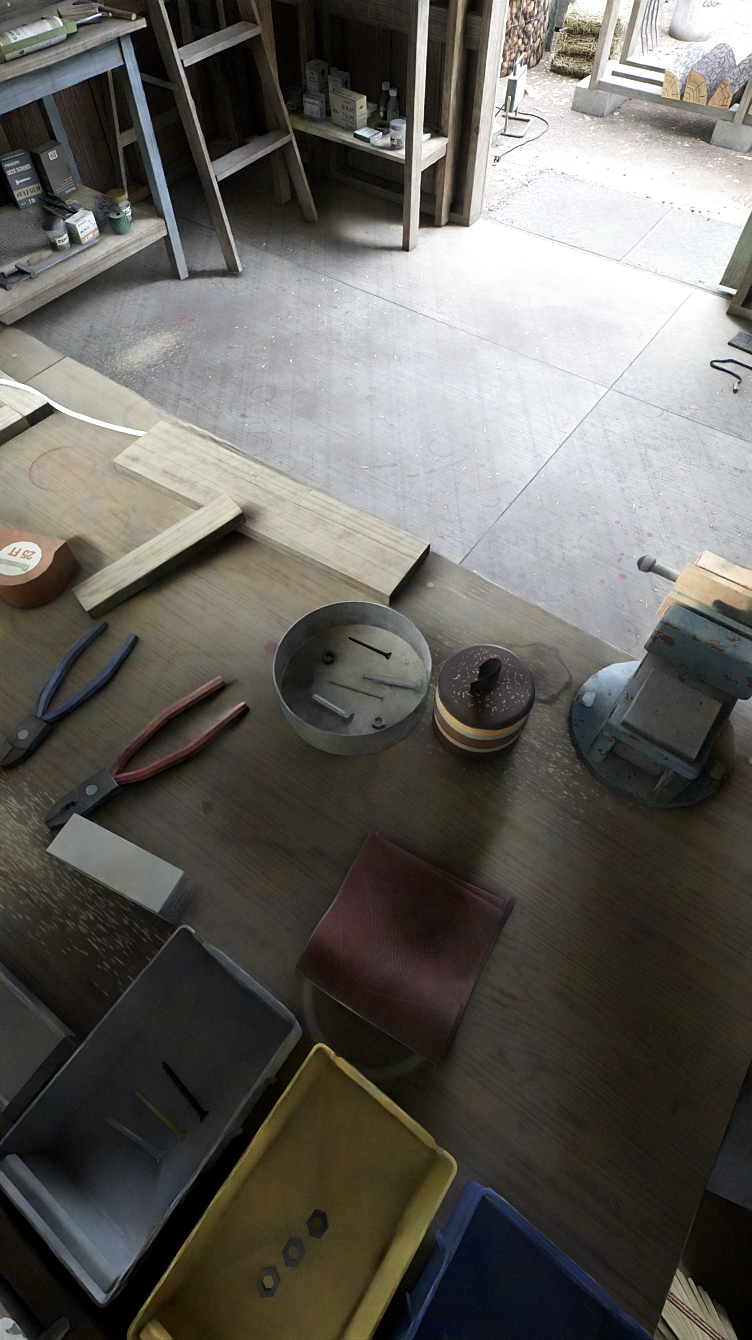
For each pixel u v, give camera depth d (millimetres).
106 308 2580
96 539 766
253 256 2777
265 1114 474
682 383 2308
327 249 2802
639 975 519
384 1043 496
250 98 3185
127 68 2132
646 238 2815
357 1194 447
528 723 636
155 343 2457
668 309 2544
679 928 537
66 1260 378
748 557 1890
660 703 533
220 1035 496
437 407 2255
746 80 3168
